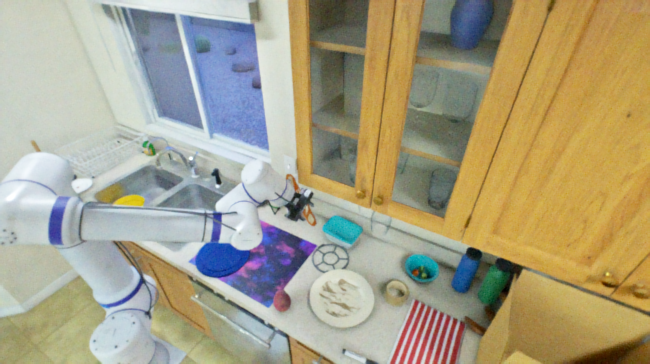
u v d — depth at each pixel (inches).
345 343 46.88
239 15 50.11
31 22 71.88
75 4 74.25
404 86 32.09
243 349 69.22
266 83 57.75
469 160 32.77
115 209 33.79
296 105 40.43
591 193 28.69
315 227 65.94
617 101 24.38
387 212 42.33
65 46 78.64
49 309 89.82
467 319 48.77
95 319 87.52
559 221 31.48
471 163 32.83
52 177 34.42
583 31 23.33
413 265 57.38
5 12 67.83
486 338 43.50
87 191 75.02
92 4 71.05
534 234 33.53
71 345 81.86
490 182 32.88
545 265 34.75
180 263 58.38
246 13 49.26
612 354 36.67
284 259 59.08
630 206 27.86
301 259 59.10
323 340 47.22
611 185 27.57
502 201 33.32
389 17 29.36
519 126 28.71
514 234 34.79
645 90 23.26
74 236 32.04
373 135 37.02
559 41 24.19
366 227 63.46
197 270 57.16
